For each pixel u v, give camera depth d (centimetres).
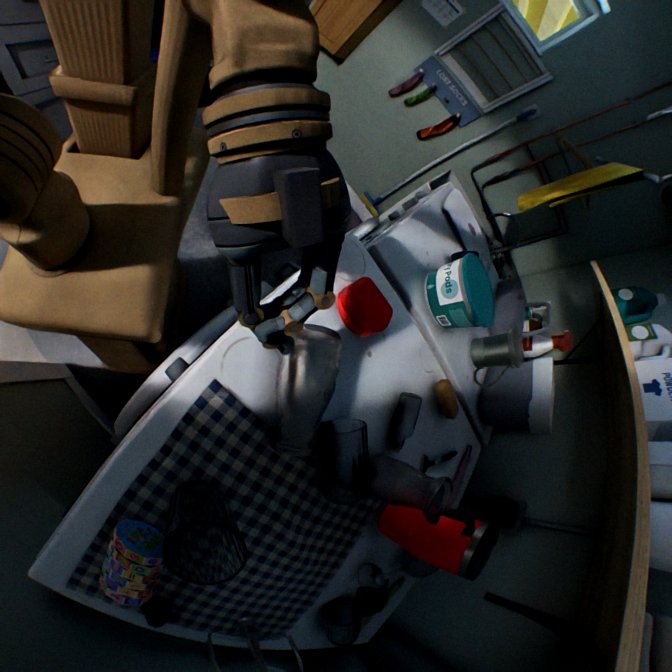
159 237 26.3
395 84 88.8
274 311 16.4
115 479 15.0
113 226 21.8
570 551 27.4
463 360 55.0
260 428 25.2
